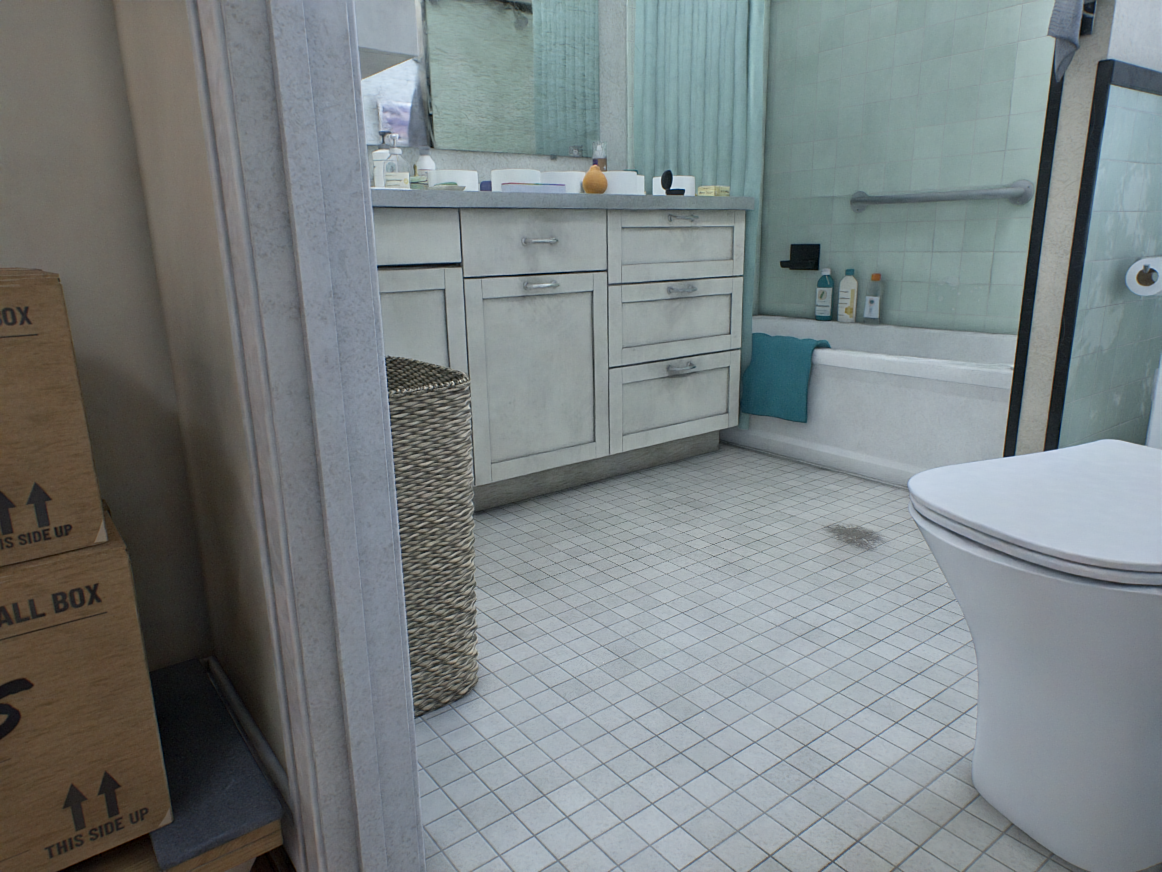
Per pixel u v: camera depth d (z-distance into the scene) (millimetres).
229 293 734
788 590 1677
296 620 783
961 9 2688
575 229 2117
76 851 789
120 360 1096
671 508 2194
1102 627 794
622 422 2364
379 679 849
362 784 846
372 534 811
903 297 3022
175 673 1133
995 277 2740
